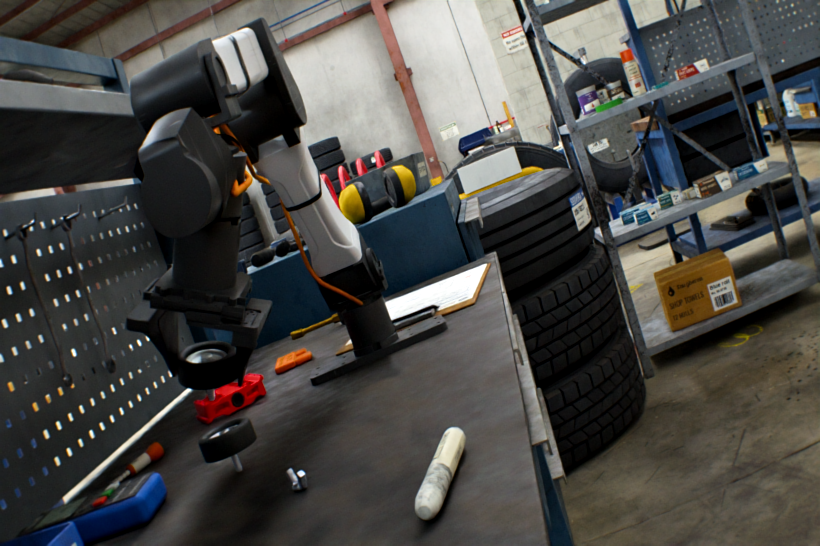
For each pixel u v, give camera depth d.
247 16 18.798
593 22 8.832
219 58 0.647
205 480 0.824
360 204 1.750
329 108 18.936
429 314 1.192
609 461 2.609
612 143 8.328
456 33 18.491
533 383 1.392
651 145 4.361
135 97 0.621
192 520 0.706
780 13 3.631
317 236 0.993
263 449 0.858
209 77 0.625
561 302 2.631
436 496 0.513
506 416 0.651
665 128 3.743
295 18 18.722
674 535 1.993
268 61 0.847
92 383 1.184
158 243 1.608
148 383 1.371
